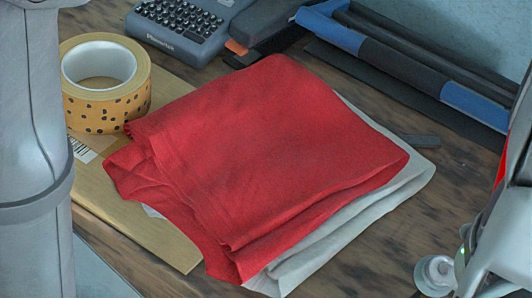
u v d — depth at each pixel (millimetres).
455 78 1444
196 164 1373
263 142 1405
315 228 1326
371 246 1334
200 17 1515
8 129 587
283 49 1534
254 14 1489
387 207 1359
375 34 1485
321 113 1444
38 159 609
